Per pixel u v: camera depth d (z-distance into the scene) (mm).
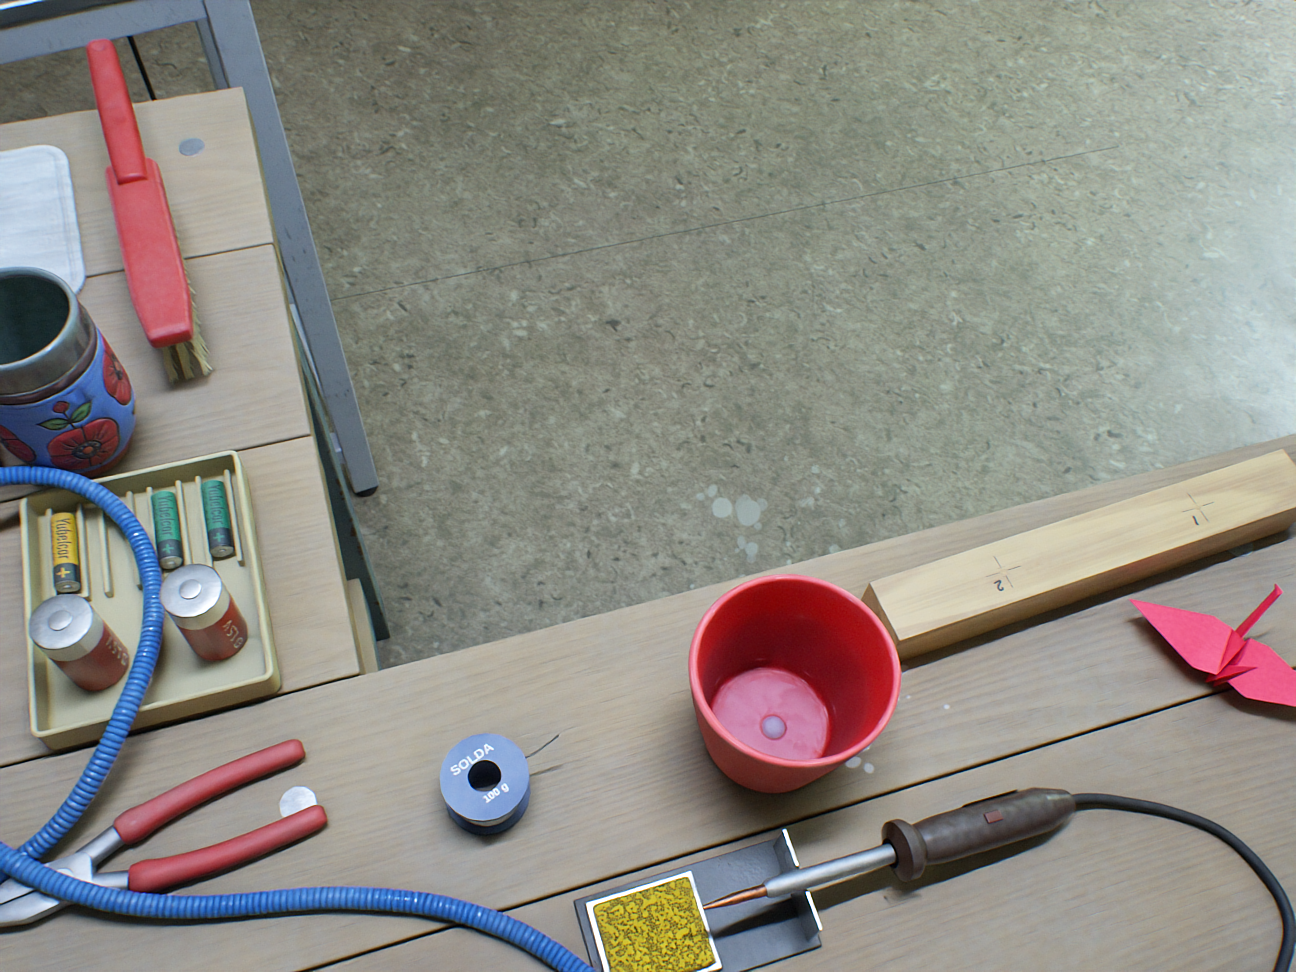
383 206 2057
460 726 654
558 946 585
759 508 1769
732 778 639
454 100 2210
